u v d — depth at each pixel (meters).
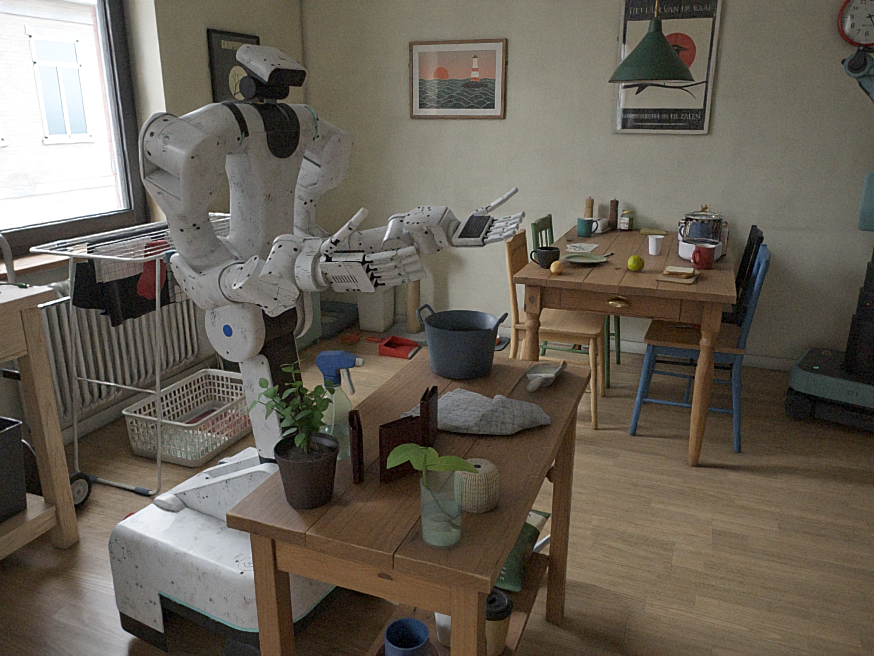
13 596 2.066
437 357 1.711
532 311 2.878
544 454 1.339
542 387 1.662
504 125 4.068
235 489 1.739
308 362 3.990
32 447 2.407
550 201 4.095
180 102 3.434
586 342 3.085
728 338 2.965
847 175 3.510
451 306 4.521
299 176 1.733
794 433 3.123
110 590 2.094
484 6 3.922
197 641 1.894
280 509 1.153
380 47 4.208
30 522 2.155
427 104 4.192
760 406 3.408
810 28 3.394
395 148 4.355
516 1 3.852
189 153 1.281
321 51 4.354
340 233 1.112
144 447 2.974
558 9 3.785
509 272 3.096
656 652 1.859
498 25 3.923
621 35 3.692
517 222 1.531
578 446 3.000
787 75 3.484
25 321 2.056
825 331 3.750
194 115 1.357
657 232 3.763
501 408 1.438
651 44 2.887
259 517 1.130
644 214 3.922
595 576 2.163
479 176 4.209
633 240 3.597
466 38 4.008
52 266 2.796
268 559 1.170
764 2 3.433
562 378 1.718
